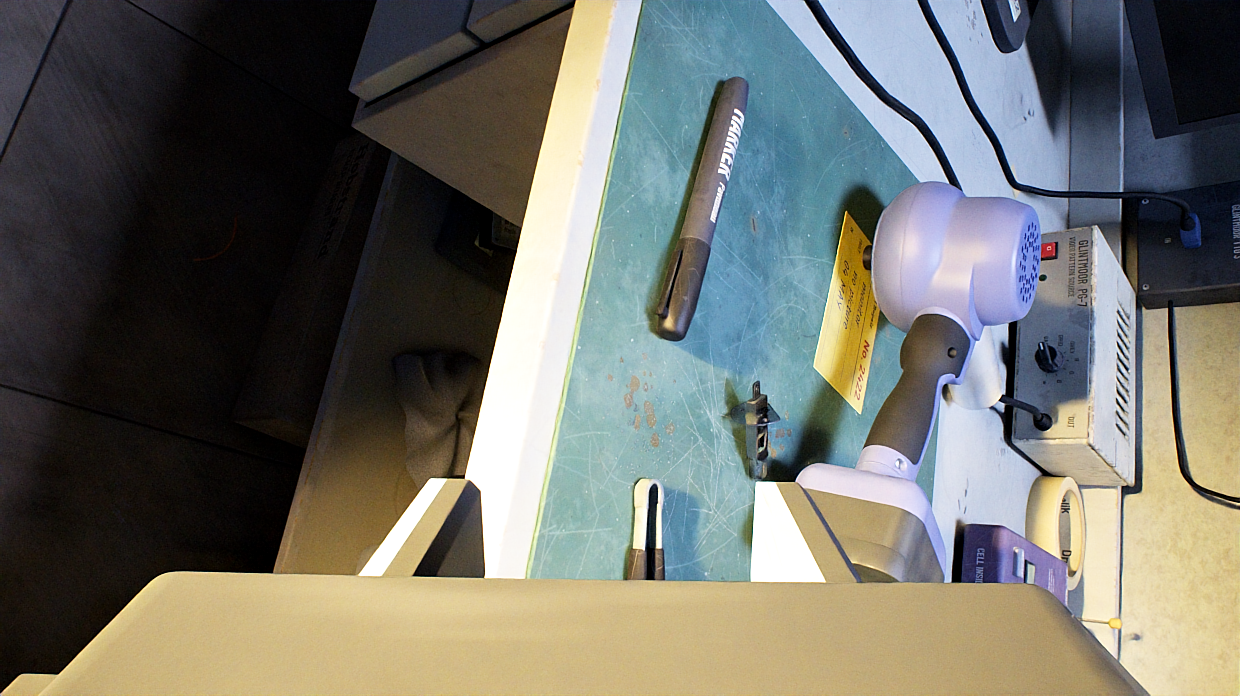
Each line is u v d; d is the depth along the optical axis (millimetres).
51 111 884
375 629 78
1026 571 608
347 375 905
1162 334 831
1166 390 813
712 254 400
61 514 871
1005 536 584
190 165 990
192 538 968
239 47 1041
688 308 359
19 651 836
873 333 521
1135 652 760
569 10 470
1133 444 757
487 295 1054
